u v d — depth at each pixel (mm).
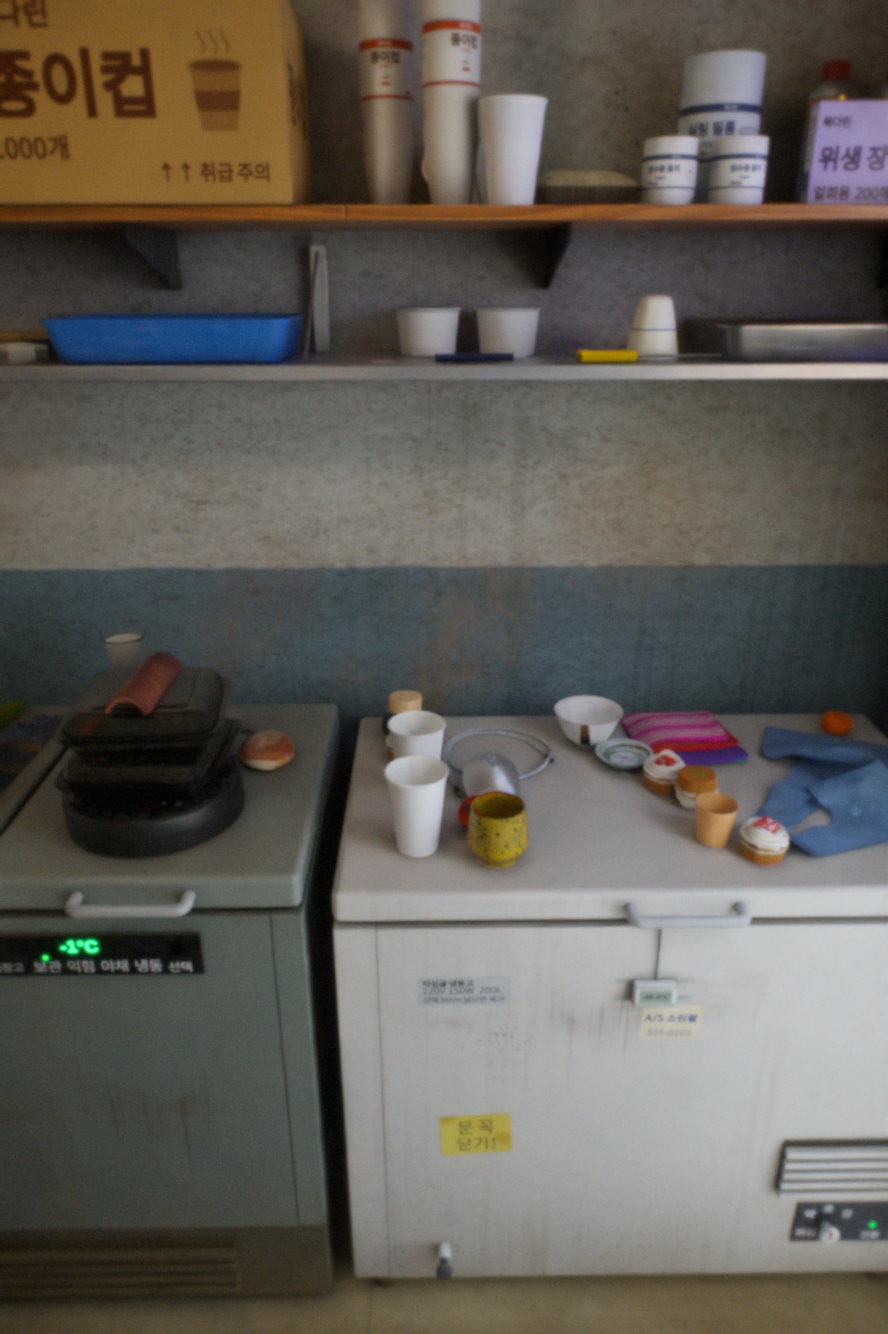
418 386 1567
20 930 1249
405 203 1355
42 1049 1331
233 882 1224
